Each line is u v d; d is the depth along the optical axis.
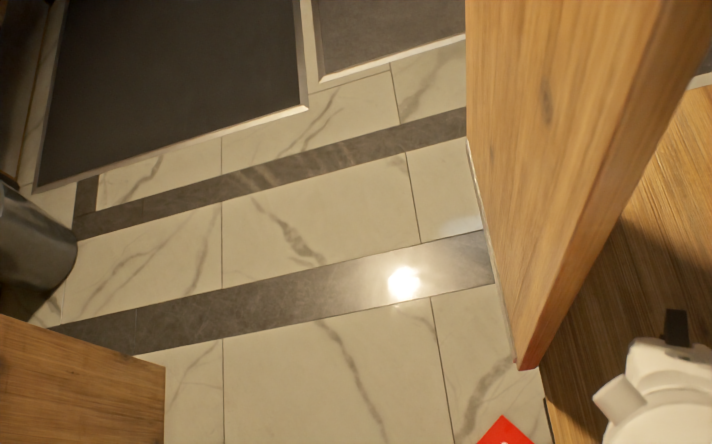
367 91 1.797
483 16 0.452
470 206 1.534
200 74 2.073
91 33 2.402
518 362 0.608
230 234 1.755
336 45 1.912
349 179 1.692
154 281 1.780
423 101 1.714
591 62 0.225
